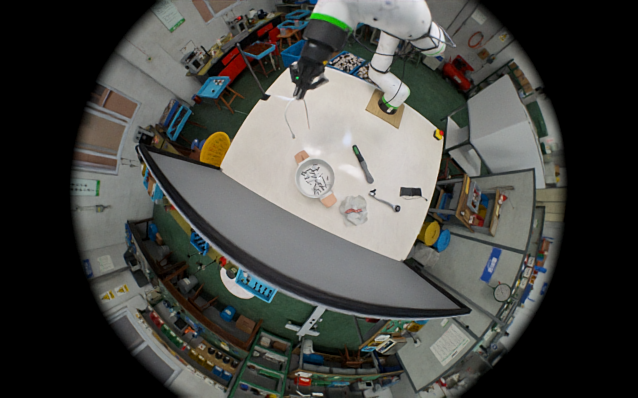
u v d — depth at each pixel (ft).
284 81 2.677
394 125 2.566
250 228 1.074
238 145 2.618
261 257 0.770
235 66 4.637
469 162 4.815
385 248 2.525
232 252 0.582
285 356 3.702
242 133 2.628
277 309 5.338
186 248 5.462
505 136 1.479
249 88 5.786
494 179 2.506
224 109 5.749
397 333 2.841
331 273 0.993
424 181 2.571
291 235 1.447
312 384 2.367
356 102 2.642
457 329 1.358
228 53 3.638
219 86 4.006
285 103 2.648
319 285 0.759
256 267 0.579
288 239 1.298
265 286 3.032
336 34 0.503
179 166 1.185
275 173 2.590
